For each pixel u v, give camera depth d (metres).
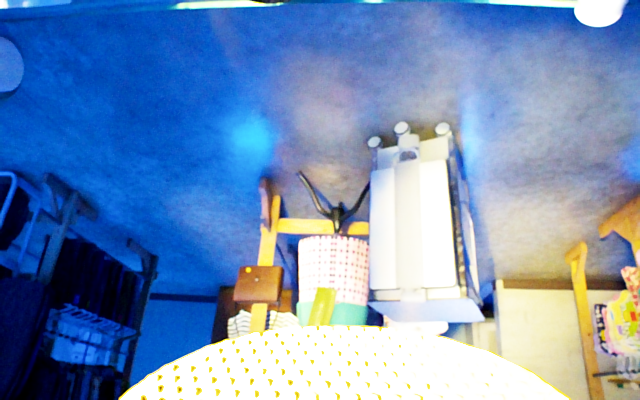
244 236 3.718
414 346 0.105
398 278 1.703
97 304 3.268
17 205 2.947
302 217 3.248
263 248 2.762
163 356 5.656
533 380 0.089
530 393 0.085
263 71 1.843
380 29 1.594
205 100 2.053
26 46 1.777
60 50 1.795
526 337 4.010
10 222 2.887
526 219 2.982
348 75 1.826
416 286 1.658
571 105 1.873
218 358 0.102
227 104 2.068
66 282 2.882
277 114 2.109
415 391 0.088
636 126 1.952
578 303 3.255
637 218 2.524
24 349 2.404
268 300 2.487
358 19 1.560
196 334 5.752
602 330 2.762
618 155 2.183
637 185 2.440
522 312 4.121
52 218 2.890
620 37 1.503
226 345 0.108
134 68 1.883
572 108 1.891
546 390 0.085
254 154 2.467
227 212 3.266
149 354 5.683
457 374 0.094
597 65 1.638
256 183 2.794
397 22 1.558
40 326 2.535
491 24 1.525
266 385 0.091
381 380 0.093
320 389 0.089
